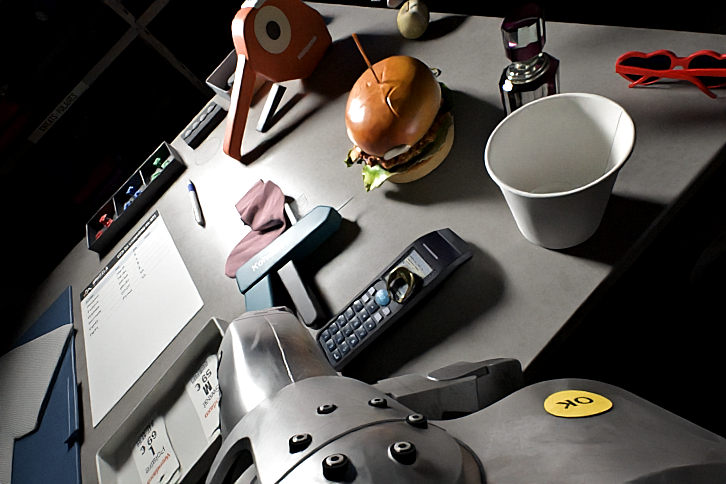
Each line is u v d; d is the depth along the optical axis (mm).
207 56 3827
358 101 327
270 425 74
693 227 984
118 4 1248
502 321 261
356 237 368
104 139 4298
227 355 125
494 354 253
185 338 428
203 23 2802
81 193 1529
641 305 959
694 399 830
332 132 476
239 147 546
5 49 3517
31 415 497
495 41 402
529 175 275
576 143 242
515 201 222
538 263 267
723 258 446
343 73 532
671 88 279
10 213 1480
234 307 411
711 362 821
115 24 1510
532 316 252
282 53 525
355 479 51
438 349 274
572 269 253
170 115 1571
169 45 4168
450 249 284
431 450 57
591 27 345
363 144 330
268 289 364
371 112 314
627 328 951
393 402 80
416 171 349
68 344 551
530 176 276
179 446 351
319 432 63
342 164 434
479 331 265
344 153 442
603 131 218
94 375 484
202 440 341
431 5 1792
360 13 595
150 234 596
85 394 476
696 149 250
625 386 899
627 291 989
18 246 3978
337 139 463
